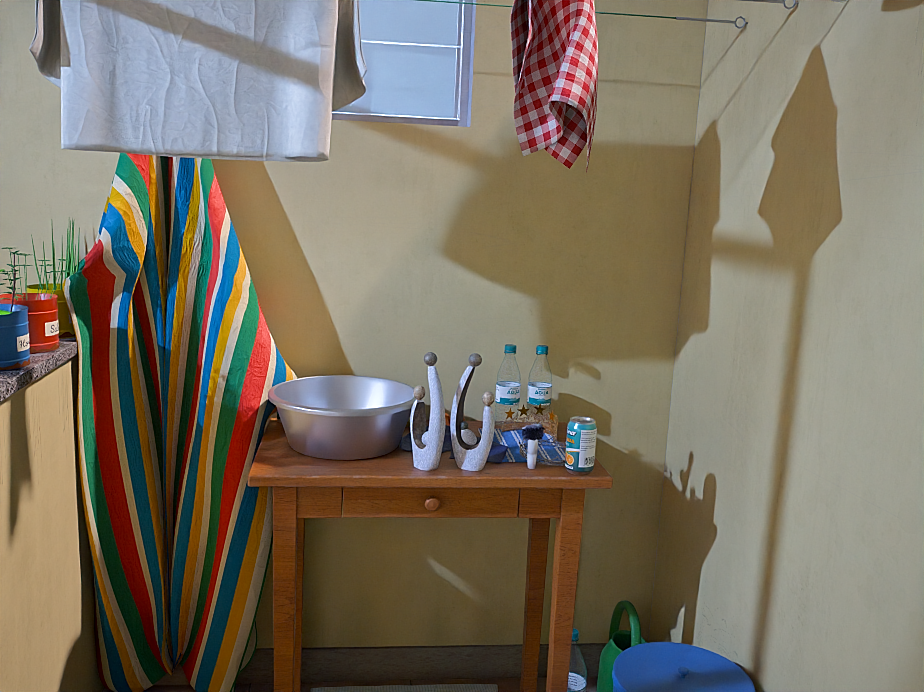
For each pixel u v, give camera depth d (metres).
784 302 1.821
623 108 2.292
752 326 1.966
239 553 2.185
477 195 2.294
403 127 2.240
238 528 2.166
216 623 2.251
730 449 2.066
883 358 1.474
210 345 2.134
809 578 1.695
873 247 1.510
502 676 2.558
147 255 2.118
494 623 2.535
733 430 2.052
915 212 1.398
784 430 1.808
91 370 2.140
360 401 2.247
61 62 1.641
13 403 1.735
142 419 2.202
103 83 1.652
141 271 2.136
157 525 2.253
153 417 2.240
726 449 2.088
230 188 2.222
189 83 1.674
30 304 1.901
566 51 1.427
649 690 1.818
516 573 2.513
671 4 2.254
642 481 2.501
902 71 1.441
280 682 2.025
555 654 2.088
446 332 2.355
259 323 2.167
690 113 2.314
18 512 1.775
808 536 1.703
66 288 2.058
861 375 1.537
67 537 2.083
